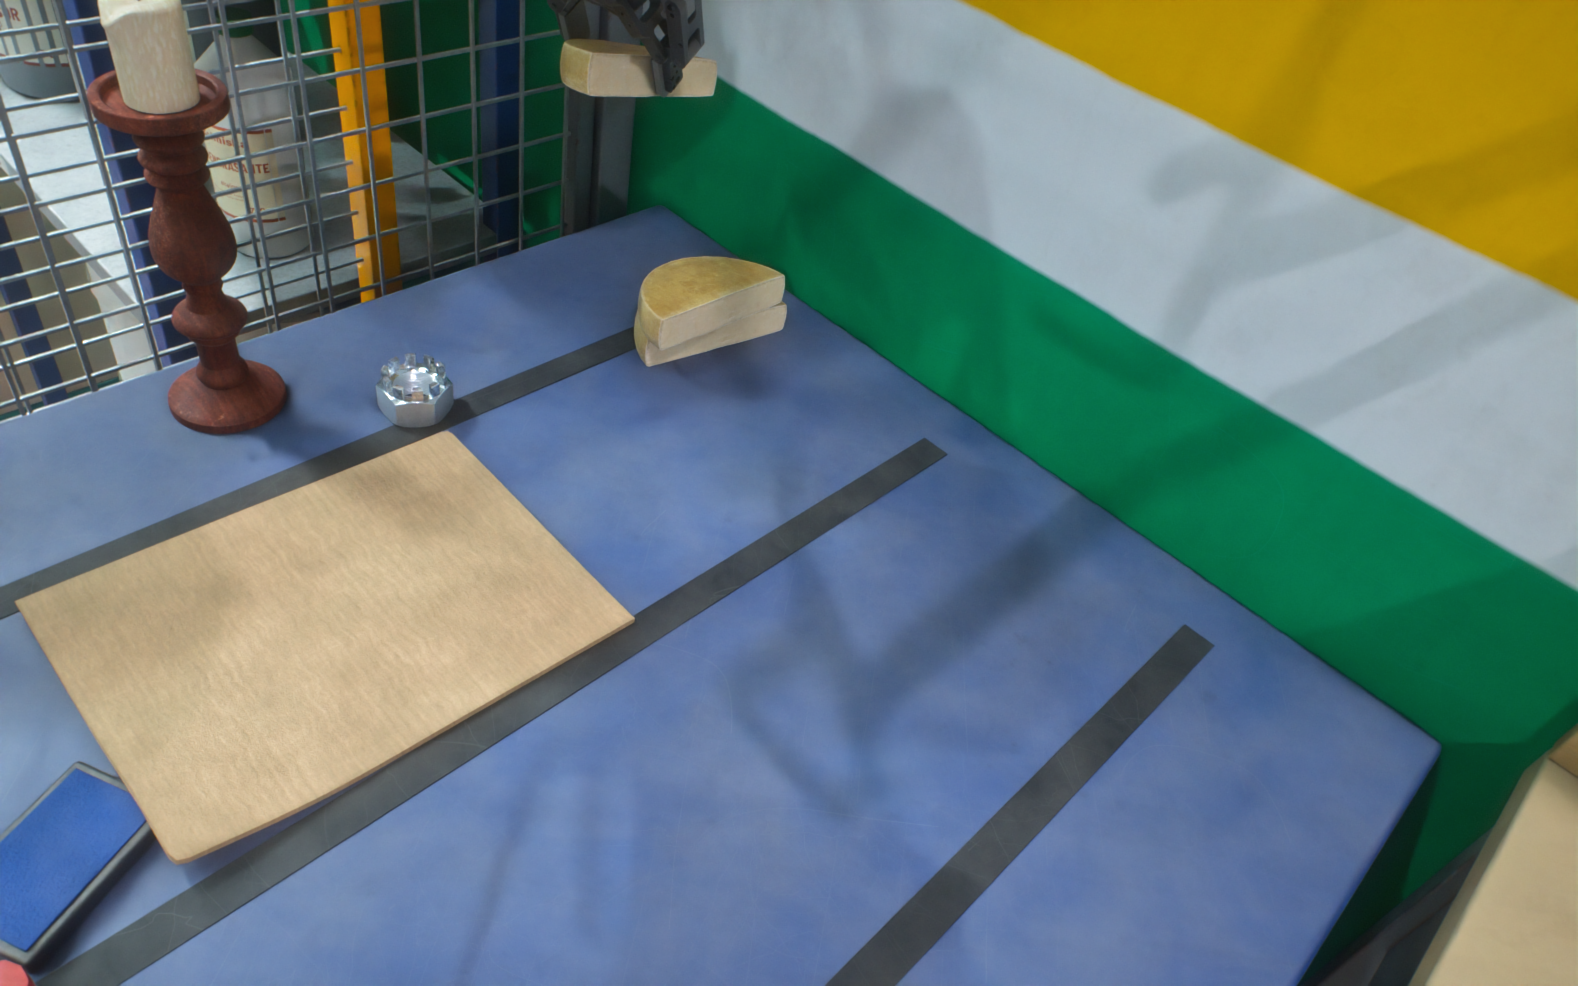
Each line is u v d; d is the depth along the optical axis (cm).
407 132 142.1
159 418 75.7
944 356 92.7
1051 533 81.6
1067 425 86.6
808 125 92.9
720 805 61.1
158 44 59.2
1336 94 63.3
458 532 71.9
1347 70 62.4
